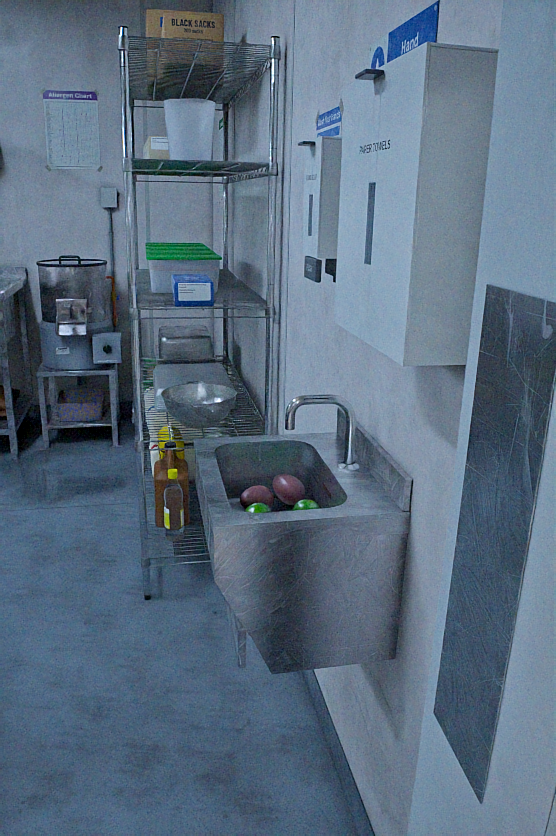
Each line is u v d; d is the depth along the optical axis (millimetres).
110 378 3576
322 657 1143
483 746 440
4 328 3239
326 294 1533
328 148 1126
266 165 2021
